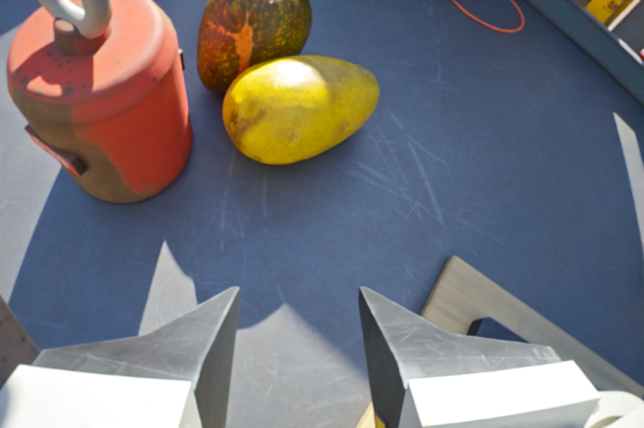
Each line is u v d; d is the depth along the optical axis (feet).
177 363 0.244
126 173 0.670
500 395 0.215
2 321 2.808
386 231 0.881
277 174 0.881
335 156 0.929
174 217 0.796
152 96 0.564
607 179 1.110
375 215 0.891
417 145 0.991
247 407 0.686
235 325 0.390
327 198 0.883
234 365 0.711
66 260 0.713
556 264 0.943
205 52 0.801
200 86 0.932
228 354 0.345
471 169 0.999
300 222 0.849
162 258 0.759
